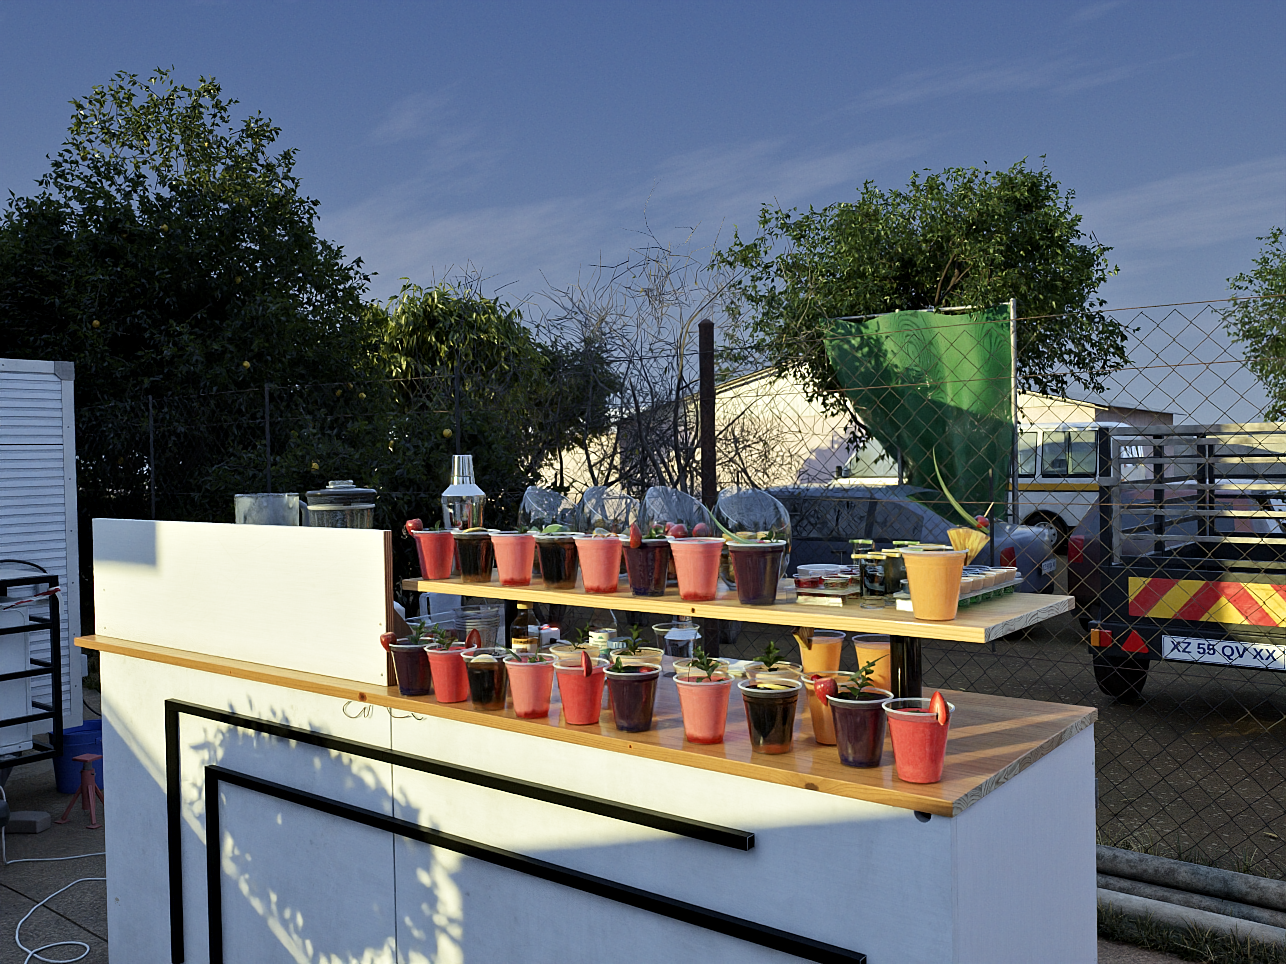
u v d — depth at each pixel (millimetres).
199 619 2542
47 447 4399
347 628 2199
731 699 1959
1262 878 3092
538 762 1817
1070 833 1748
